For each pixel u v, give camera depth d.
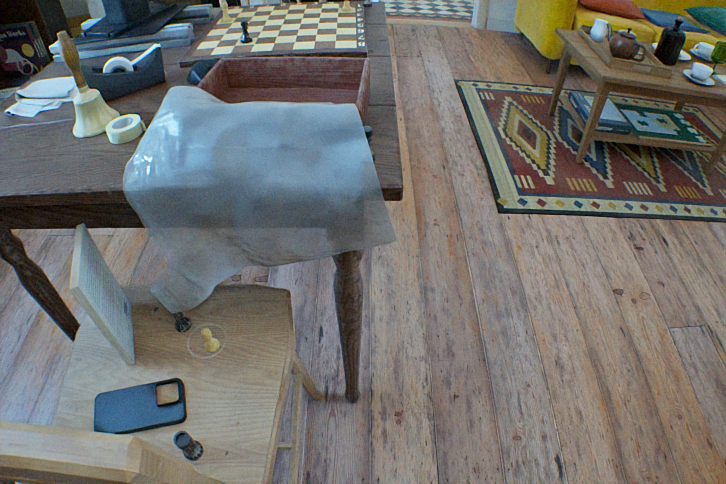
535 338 1.229
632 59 1.545
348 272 0.707
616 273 1.402
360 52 0.765
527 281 1.376
